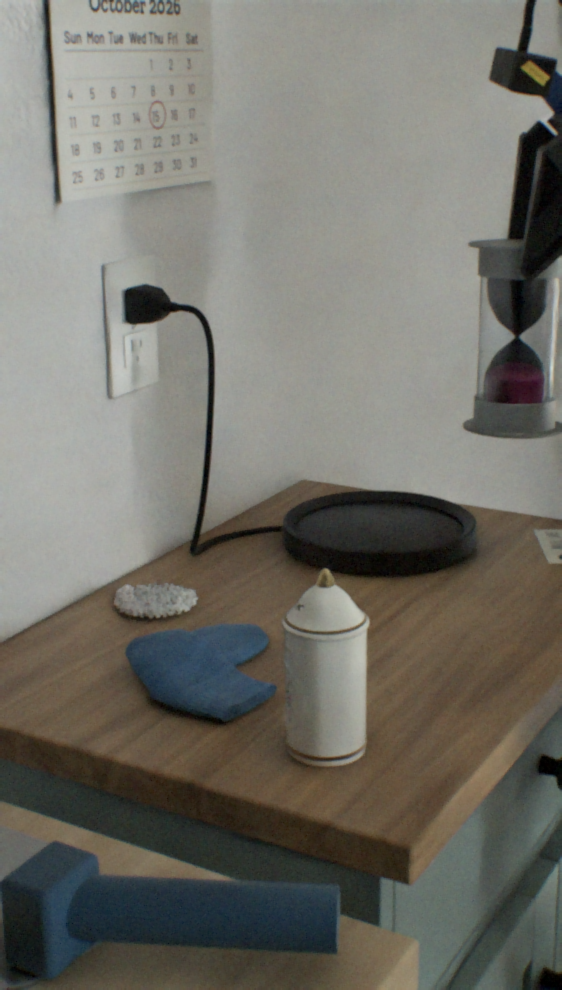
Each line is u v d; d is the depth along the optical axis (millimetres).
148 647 984
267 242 1340
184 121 1175
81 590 1152
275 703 954
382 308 1588
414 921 866
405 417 1688
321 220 1430
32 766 925
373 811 815
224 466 1327
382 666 1009
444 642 1049
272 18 1292
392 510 1309
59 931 631
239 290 1307
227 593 1154
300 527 1266
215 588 1165
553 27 1953
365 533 1247
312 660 846
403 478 1708
